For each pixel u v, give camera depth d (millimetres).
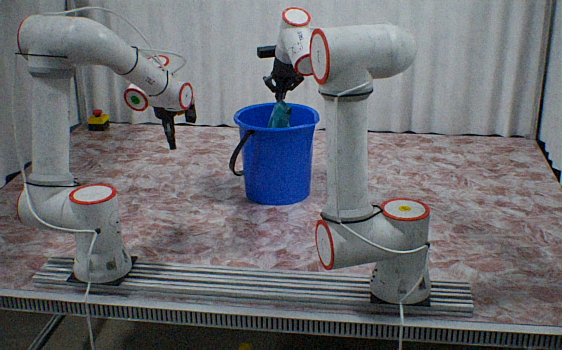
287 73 1965
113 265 1714
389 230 1545
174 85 1933
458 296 1645
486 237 1977
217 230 2037
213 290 1680
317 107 2819
